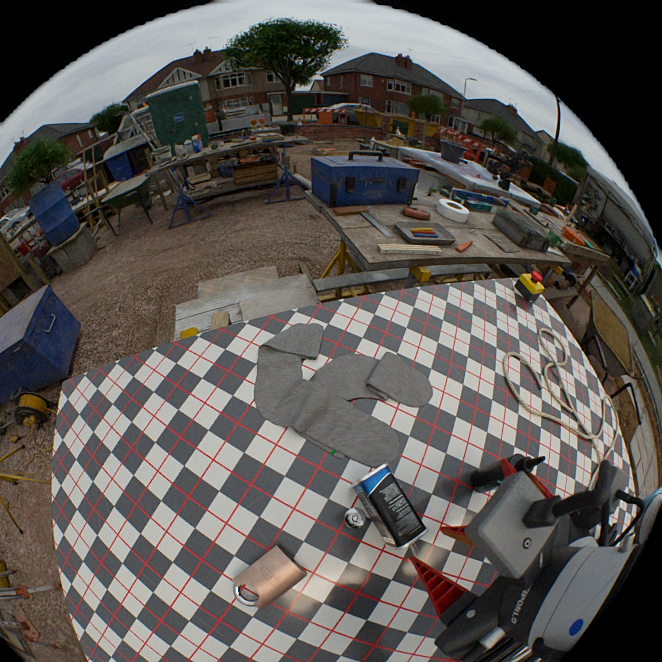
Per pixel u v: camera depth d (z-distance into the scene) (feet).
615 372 2.917
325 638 0.784
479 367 1.442
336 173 2.538
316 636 0.793
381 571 0.942
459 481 1.115
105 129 53.718
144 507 1.132
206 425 1.358
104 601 0.824
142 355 1.629
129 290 6.474
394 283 5.876
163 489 1.185
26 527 3.110
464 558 0.907
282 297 3.327
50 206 5.269
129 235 8.658
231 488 1.188
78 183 24.268
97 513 1.097
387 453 1.224
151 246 7.738
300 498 1.152
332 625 0.820
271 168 7.644
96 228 10.198
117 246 8.262
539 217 3.659
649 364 3.975
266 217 7.955
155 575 0.947
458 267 4.986
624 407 3.378
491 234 2.741
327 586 0.928
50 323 4.298
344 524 1.076
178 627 0.803
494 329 1.597
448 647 0.236
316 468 1.221
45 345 4.081
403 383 1.406
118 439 1.328
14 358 3.578
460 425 1.266
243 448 1.288
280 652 0.750
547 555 0.204
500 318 1.653
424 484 1.133
